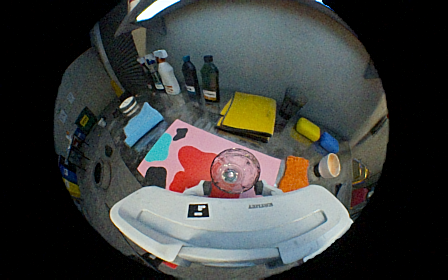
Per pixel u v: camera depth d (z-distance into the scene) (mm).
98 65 1007
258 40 219
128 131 306
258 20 151
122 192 693
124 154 253
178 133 313
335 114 239
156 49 384
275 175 221
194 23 218
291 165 218
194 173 234
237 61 325
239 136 303
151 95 486
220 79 437
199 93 429
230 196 196
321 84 211
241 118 293
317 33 81
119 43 501
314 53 147
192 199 69
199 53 351
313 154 243
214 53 330
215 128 324
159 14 140
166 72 344
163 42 332
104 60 865
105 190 584
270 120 271
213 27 224
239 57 307
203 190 106
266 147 276
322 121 311
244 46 260
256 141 290
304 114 354
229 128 288
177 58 412
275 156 256
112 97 2347
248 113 302
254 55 275
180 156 263
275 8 83
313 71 199
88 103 1245
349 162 171
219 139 297
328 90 204
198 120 347
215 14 169
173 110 386
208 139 298
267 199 62
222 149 277
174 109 390
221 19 186
